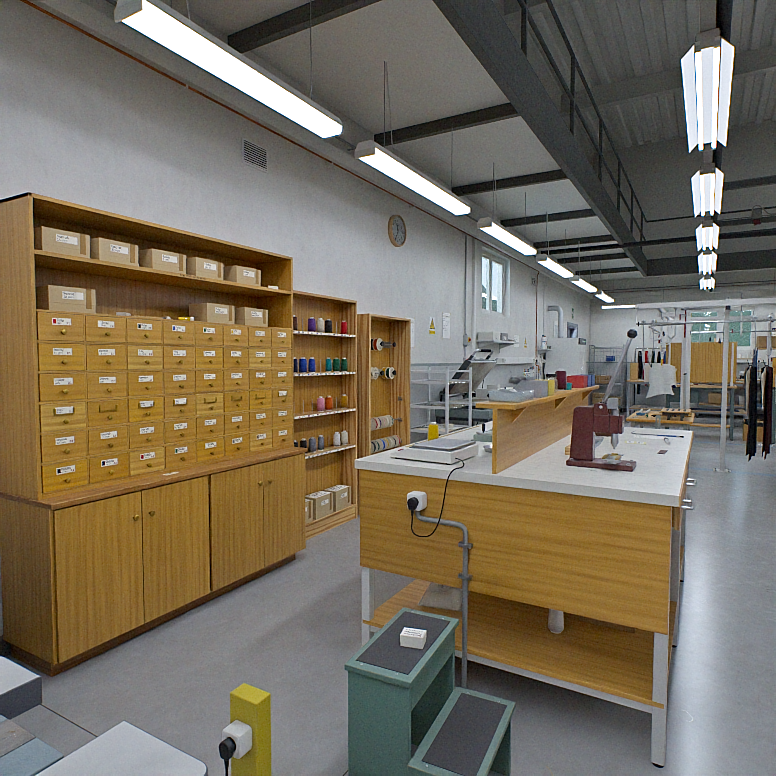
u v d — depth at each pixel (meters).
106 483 2.485
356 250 4.765
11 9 2.389
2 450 2.356
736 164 12.516
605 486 1.817
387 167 3.589
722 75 3.140
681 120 12.103
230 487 3.004
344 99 4.289
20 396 2.264
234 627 2.703
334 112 4.437
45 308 2.322
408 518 2.183
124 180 2.869
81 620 2.300
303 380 4.169
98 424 2.444
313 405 4.283
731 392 8.994
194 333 2.889
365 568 2.311
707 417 12.655
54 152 2.561
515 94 3.998
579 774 1.747
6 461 2.343
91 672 2.313
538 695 2.158
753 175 12.366
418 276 5.792
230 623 2.744
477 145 5.205
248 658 2.423
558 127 5.115
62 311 2.295
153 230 2.743
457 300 6.706
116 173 2.830
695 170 12.925
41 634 2.262
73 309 2.391
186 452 2.863
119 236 2.837
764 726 1.977
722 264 11.882
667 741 1.899
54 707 2.080
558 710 2.066
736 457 7.451
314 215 4.249
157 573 2.615
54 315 2.267
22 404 2.259
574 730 1.955
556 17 5.077
